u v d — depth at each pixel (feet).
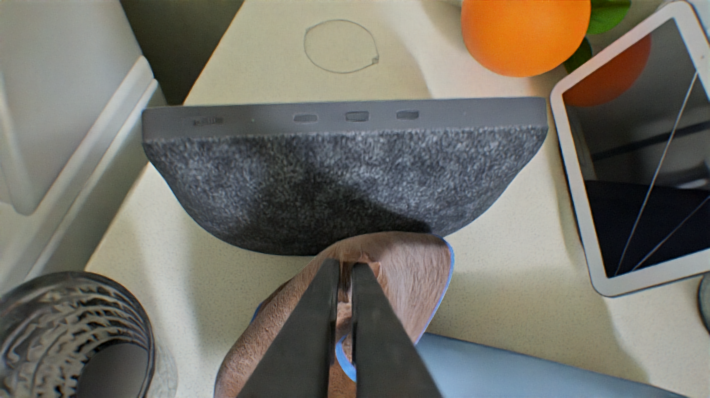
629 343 1.025
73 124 1.069
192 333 0.954
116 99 1.203
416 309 0.698
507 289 1.057
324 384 0.285
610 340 1.024
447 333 1.000
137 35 2.099
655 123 0.986
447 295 1.038
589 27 1.259
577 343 1.015
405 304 0.623
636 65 1.055
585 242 1.073
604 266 1.018
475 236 1.110
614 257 1.002
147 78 1.301
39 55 0.913
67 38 0.972
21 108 0.908
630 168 1.014
